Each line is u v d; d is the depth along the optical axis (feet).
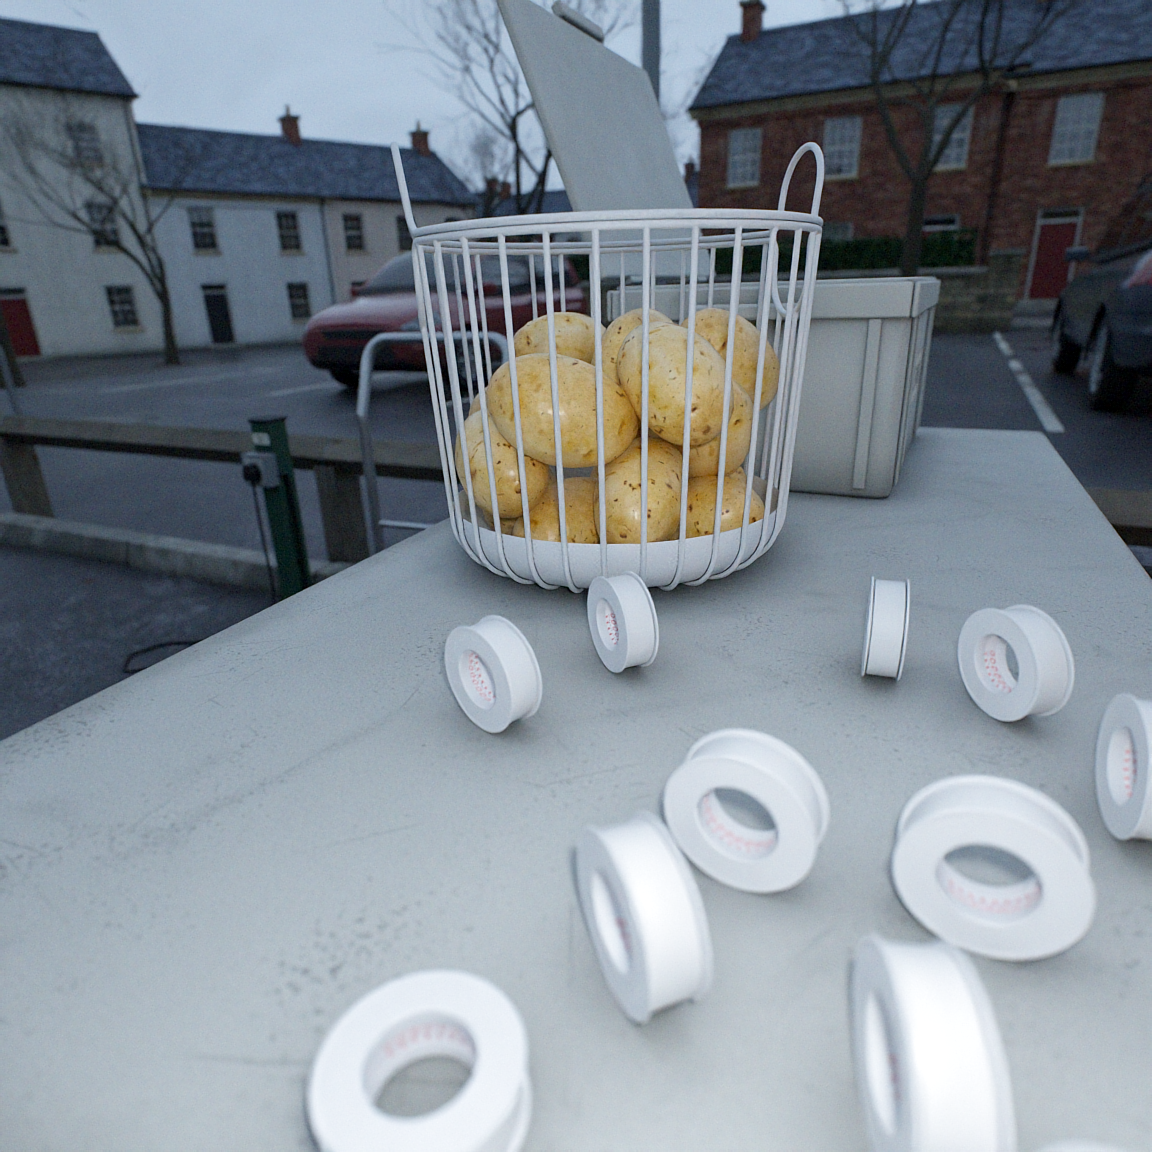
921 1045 0.540
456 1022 0.694
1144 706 0.932
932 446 3.263
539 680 1.198
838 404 2.448
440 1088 0.690
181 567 9.062
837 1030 0.732
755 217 1.442
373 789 1.111
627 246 2.278
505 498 1.718
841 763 1.137
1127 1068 0.688
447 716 1.297
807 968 0.799
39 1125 0.669
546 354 1.620
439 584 1.888
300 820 1.050
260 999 0.783
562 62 2.754
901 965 0.592
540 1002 0.770
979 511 2.337
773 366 1.944
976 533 2.138
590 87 2.927
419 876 0.942
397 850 0.987
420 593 1.835
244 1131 0.659
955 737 1.192
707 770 0.873
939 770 1.113
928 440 3.386
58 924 0.886
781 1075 0.692
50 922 0.890
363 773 1.149
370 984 0.796
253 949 0.844
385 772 1.150
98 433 9.819
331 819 1.050
